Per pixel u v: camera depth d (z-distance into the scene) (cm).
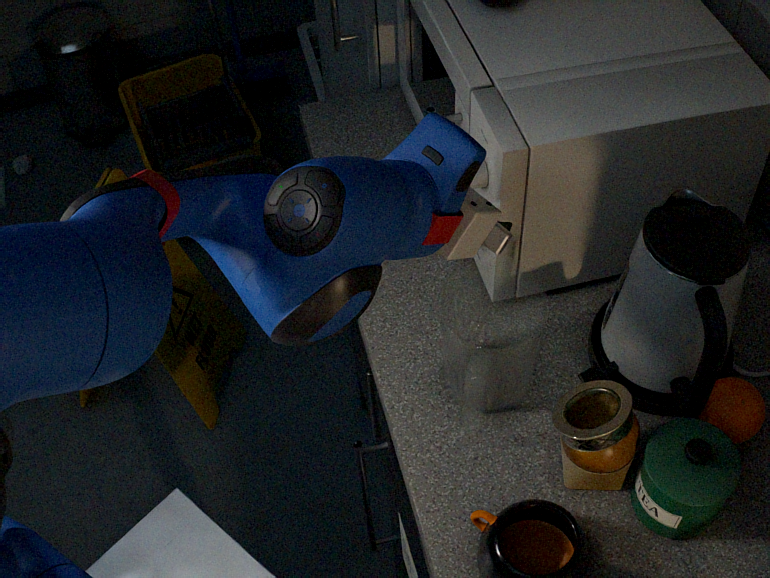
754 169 103.6
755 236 118.3
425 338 110.3
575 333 109.6
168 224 68.3
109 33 259.1
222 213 74.4
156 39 287.0
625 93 96.8
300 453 203.9
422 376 106.8
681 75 98.6
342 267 70.0
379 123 136.4
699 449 85.6
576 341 108.8
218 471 201.8
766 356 105.7
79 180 266.8
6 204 262.3
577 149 93.8
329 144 133.9
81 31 252.6
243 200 74.3
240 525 193.0
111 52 262.0
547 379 105.6
